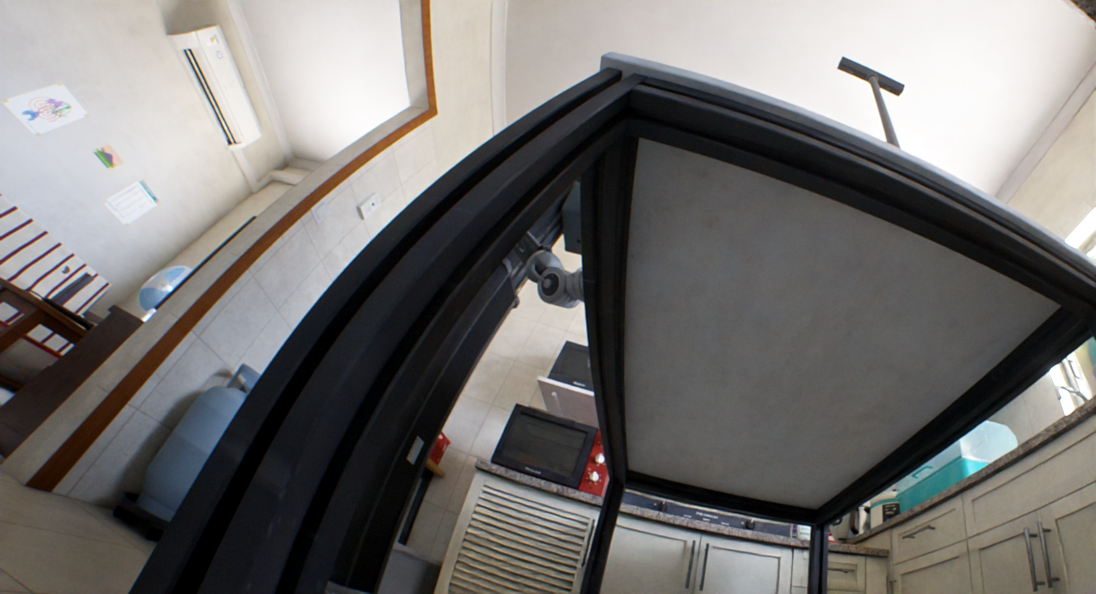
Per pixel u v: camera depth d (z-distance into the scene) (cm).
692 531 133.0
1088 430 87.1
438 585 84.6
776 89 191.9
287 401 7.9
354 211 105.1
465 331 58.2
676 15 157.4
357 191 103.0
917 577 134.2
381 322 11.1
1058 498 89.7
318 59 114.3
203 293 41.3
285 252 72.9
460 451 154.0
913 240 47.7
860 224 46.4
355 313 11.4
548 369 199.1
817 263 51.3
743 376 71.2
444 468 145.8
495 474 112.6
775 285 54.5
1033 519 95.1
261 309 66.5
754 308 58.0
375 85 146.7
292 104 128.8
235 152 102.8
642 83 31.7
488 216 17.2
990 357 64.2
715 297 56.6
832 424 83.0
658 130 33.0
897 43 168.9
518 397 182.9
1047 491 93.8
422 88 118.2
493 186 17.4
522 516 110.6
